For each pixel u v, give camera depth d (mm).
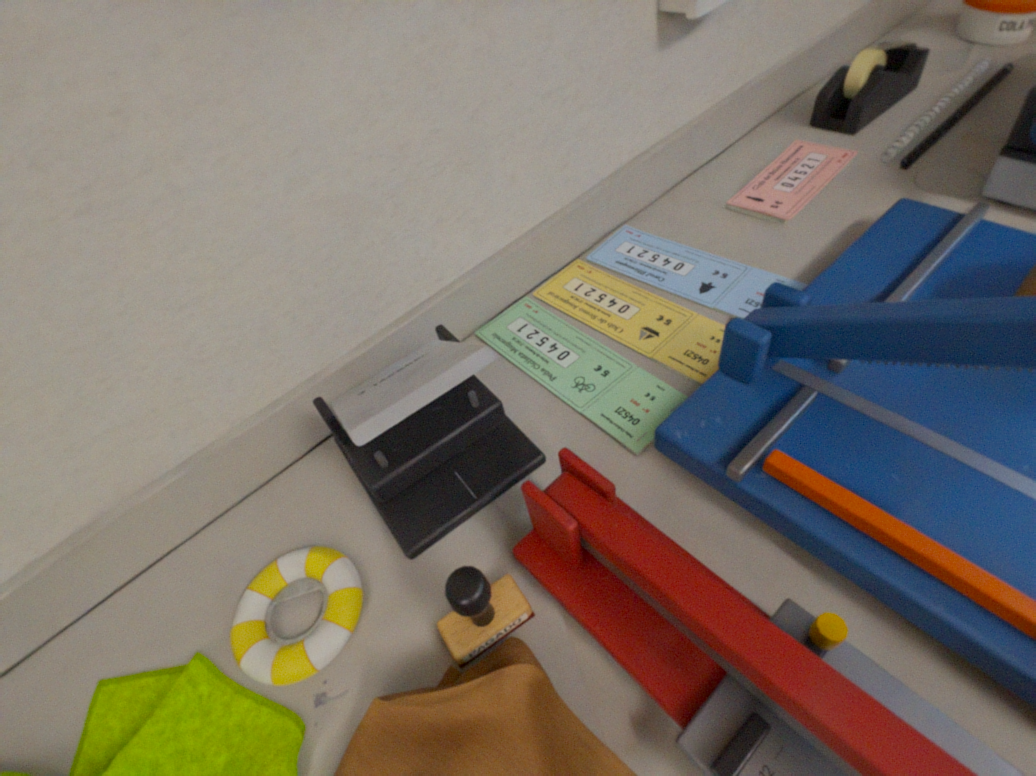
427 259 462
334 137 360
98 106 275
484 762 276
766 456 346
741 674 252
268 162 341
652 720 293
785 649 231
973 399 345
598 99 501
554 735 273
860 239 463
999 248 427
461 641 321
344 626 346
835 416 355
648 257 549
